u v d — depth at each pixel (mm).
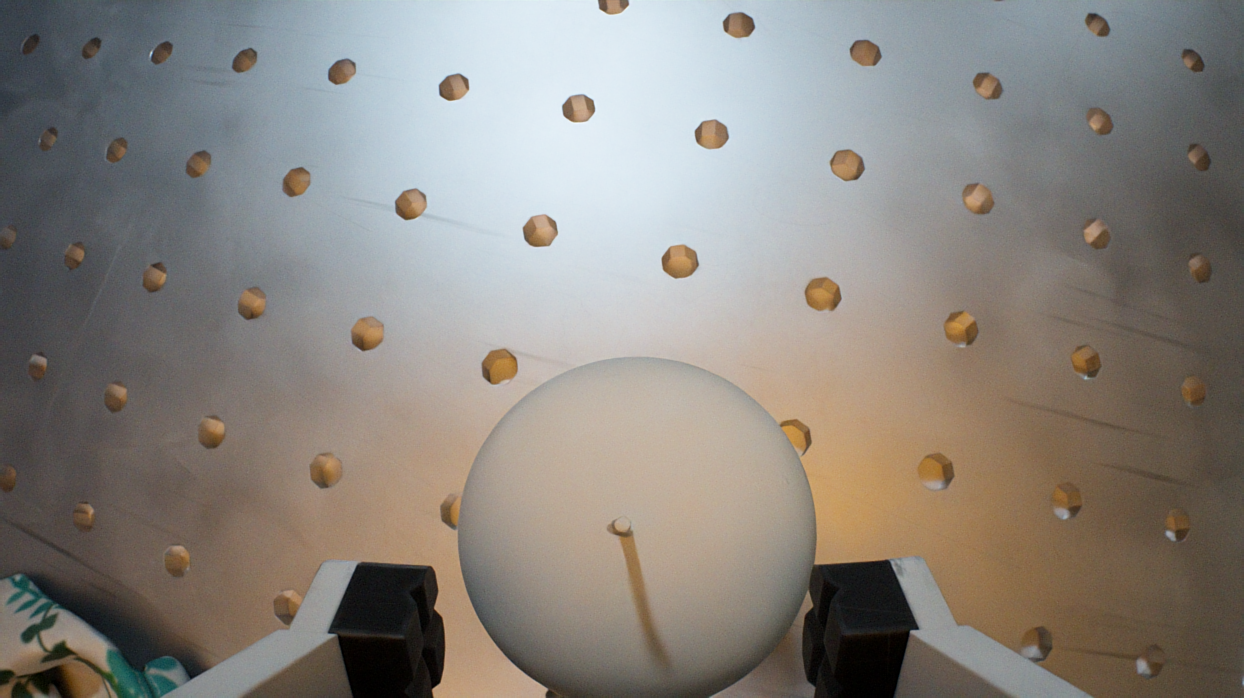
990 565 260
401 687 95
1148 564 253
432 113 314
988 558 260
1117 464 263
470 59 319
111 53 340
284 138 318
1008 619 255
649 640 142
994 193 290
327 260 303
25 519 289
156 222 315
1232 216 280
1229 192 283
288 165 315
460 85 326
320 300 300
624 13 319
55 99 338
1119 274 279
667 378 159
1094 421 267
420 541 276
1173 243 280
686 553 144
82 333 306
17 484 293
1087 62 300
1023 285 281
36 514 289
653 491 146
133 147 325
